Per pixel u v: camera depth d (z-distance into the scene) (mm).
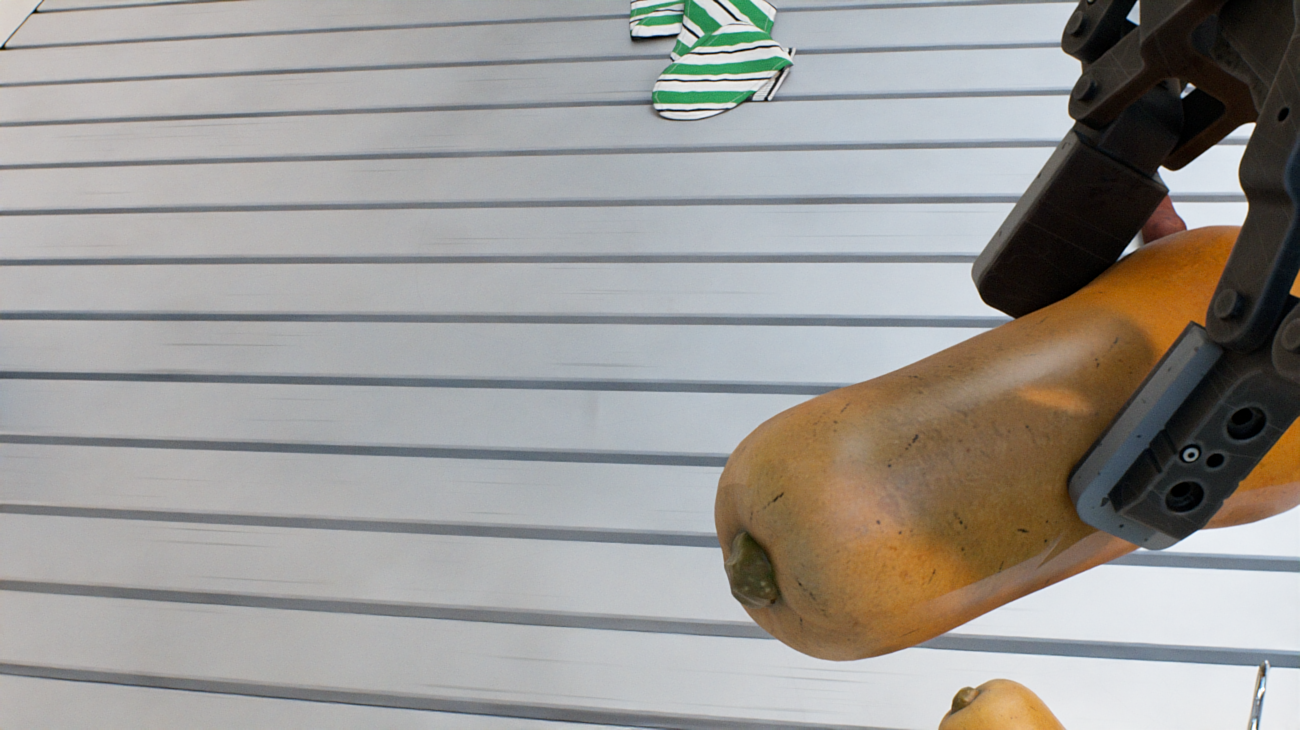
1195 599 867
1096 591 883
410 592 971
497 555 980
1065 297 360
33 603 1020
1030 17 1277
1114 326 321
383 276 1190
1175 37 320
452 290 1164
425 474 1039
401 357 1123
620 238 1172
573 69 1339
